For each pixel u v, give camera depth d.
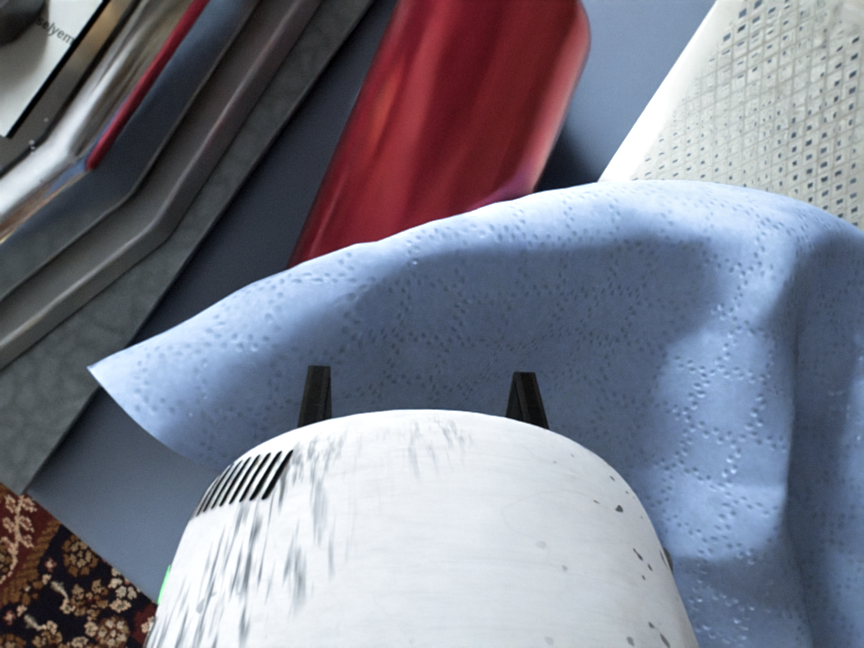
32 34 0.180
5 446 0.218
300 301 0.143
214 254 0.232
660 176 0.222
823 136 0.220
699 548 0.177
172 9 0.183
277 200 0.233
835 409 0.204
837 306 0.200
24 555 1.094
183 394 0.138
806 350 0.201
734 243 0.176
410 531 0.078
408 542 0.077
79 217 0.195
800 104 0.205
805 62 0.222
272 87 0.227
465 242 0.154
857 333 0.204
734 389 0.173
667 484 0.184
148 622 1.061
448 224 0.155
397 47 0.178
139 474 0.224
